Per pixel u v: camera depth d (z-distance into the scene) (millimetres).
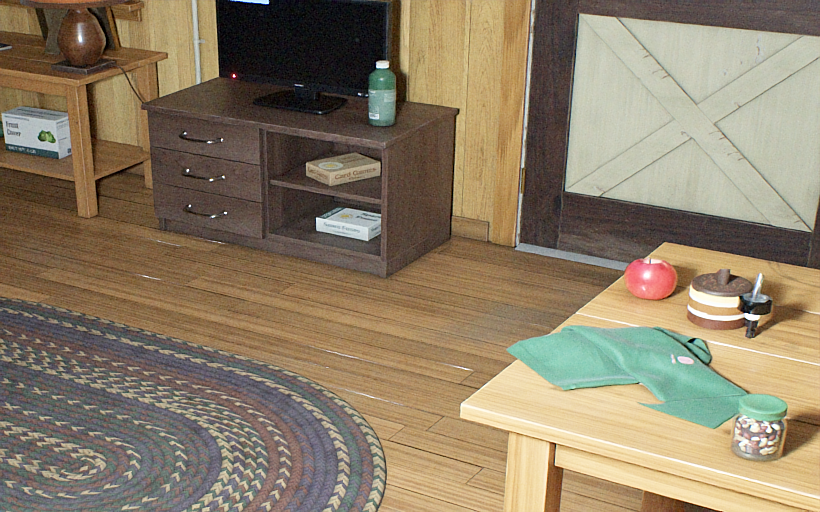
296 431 3152
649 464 1785
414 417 3211
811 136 3565
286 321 3724
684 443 1798
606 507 2833
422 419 3201
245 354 3544
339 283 3955
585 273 3971
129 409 3272
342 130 3856
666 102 3734
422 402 3276
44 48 4661
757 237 3749
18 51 4627
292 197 4204
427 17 4019
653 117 3782
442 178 4098
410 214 3995
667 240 3900
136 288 3963
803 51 3478
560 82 3876
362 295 3872
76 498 2913
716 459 1759
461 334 3617
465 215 4238
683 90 3697
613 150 3890
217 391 3346
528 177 4061
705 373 1945
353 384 3372
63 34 4291
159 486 2947
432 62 4074
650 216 3898
